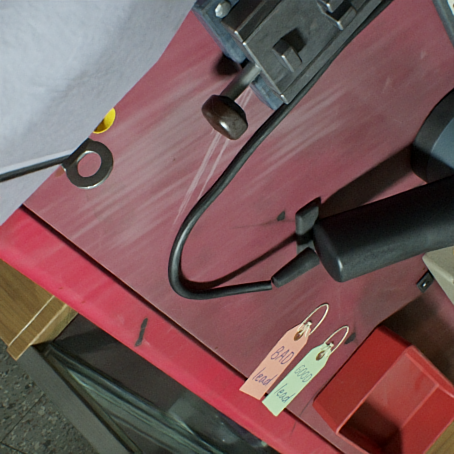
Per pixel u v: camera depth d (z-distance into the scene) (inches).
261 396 33.89
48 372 56.24
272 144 27.59
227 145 26.52
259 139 26.79
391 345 35.60
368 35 27.66
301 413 36.16
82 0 3.50
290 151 28.21
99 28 3.61
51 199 23.80
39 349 57.85
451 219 29.74
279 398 34.65
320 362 35.07
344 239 29.37
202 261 28.37
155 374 65.46
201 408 70.69
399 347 35.45
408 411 41.06
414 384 40.12
